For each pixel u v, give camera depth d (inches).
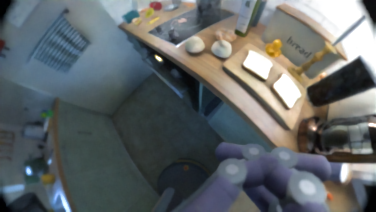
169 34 13.14
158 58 18.11
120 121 51.07
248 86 8.99
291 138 6.92
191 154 40.45
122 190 23.21
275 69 8.93
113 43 28.03
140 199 25.24
